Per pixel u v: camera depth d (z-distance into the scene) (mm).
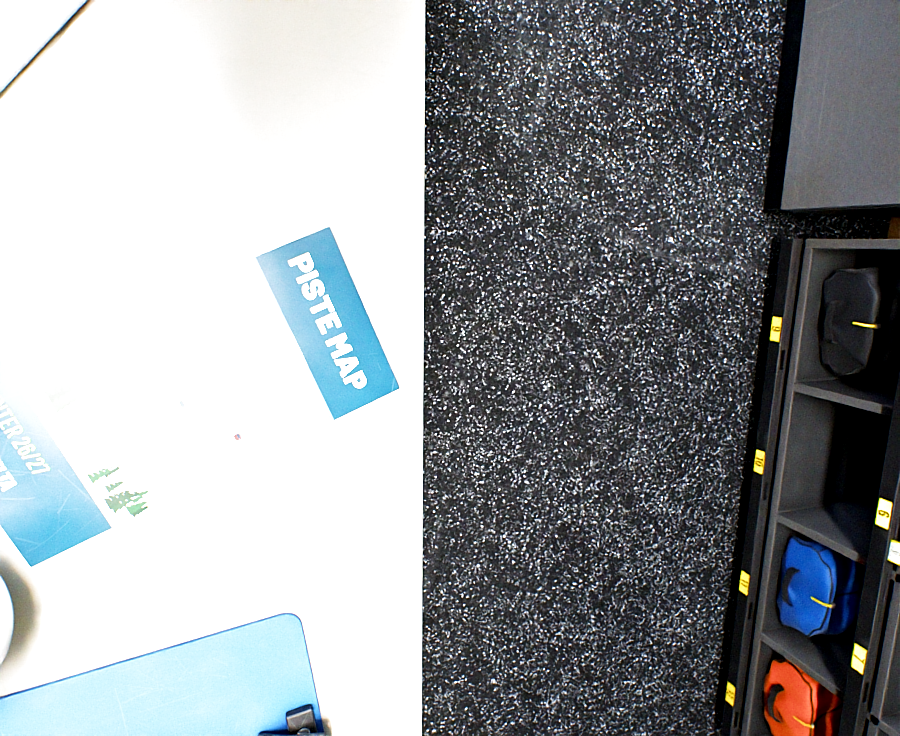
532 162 1152
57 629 333
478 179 1123
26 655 330
